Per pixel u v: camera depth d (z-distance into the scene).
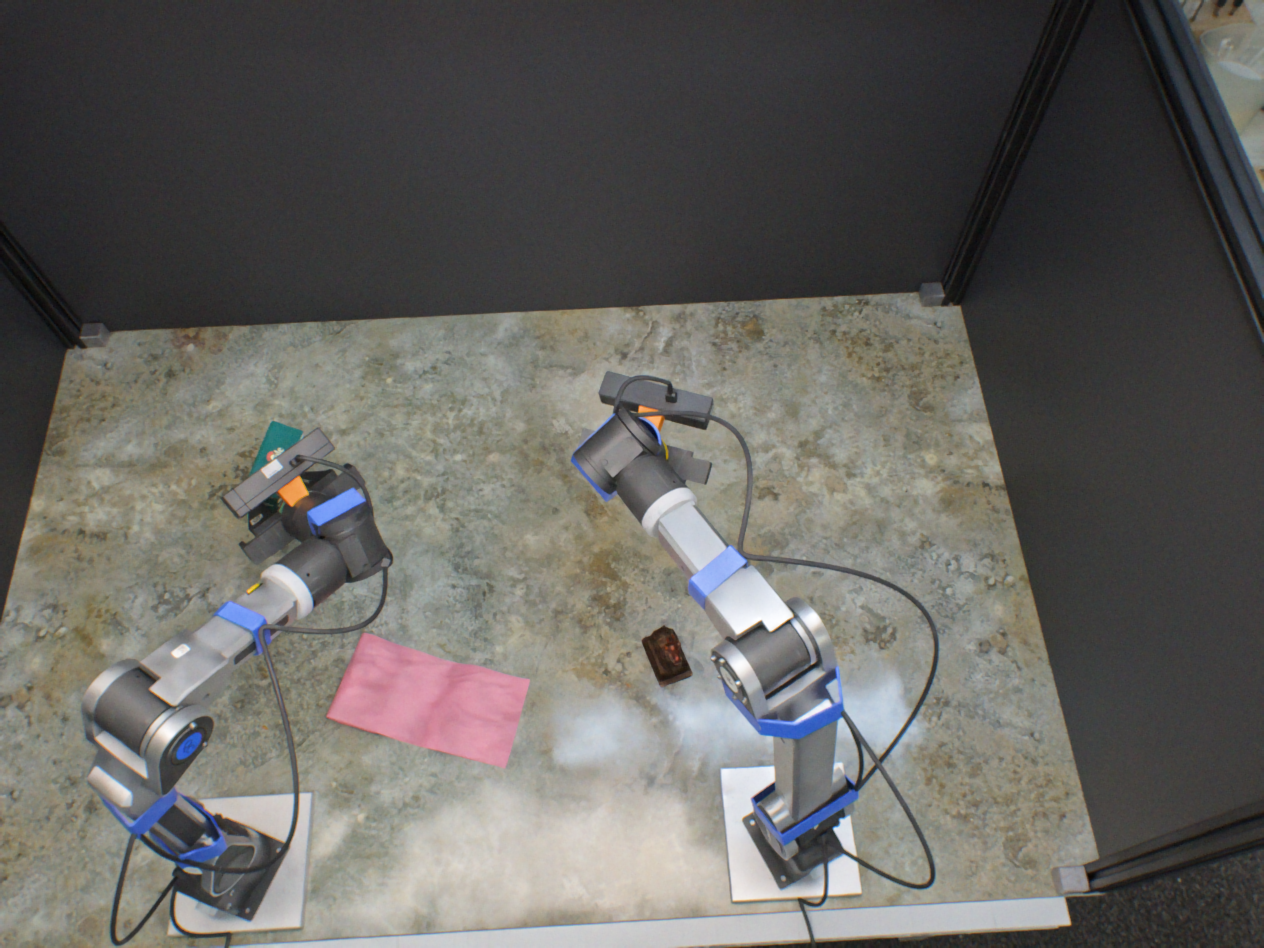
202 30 1.137
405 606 1.385
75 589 1.401
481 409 1.527
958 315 1.598
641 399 1.139
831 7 1.154
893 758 1.286
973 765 1.281
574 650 1.354
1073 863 1.227
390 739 1.302
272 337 1.591
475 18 1.142
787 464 1.480
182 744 0.881
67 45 1.145
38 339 1.504
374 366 1.564
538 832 1.249
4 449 1.406
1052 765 1.280
